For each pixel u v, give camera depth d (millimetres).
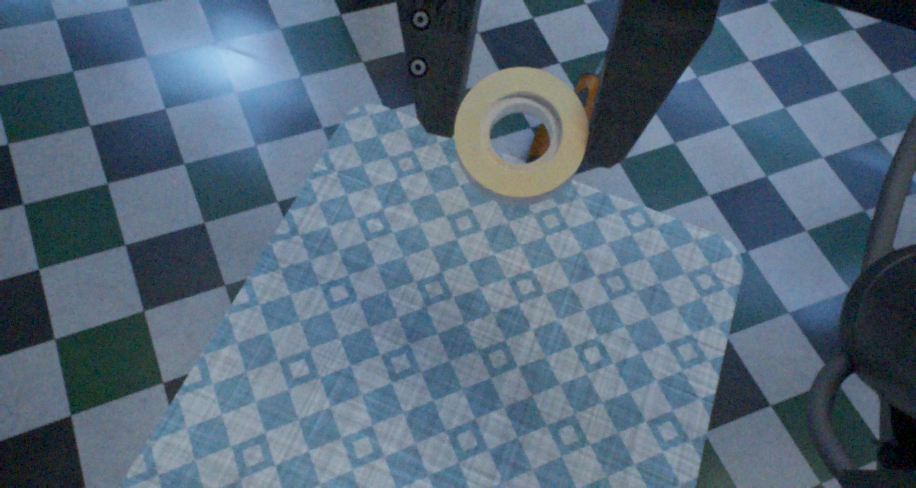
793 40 658
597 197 565
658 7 308
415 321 505
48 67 569
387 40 615
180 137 554
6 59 568
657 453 482
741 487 480
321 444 463
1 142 537
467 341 502
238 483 449
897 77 649
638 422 490
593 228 552
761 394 509
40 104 554
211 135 557
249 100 575
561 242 544
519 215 551
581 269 536
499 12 641
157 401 467
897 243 574
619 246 548
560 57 626
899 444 281
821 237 570
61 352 476
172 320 491
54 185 526
